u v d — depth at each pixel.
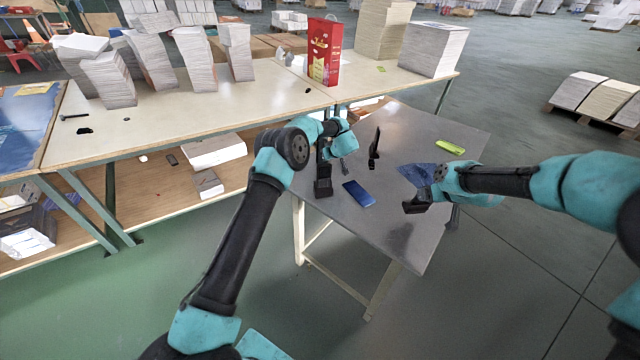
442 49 2.181
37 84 1.746
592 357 1.281
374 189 1.027
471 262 1.678
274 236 1.754
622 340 0.196
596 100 3.333
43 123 1.357
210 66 1.698
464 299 1.479
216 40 2.910
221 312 0.375
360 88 2.054
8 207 1.508
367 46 2.820
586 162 0.269
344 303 1.422
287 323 1.325
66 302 1.346
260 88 1.932
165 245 1.650
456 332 1.337
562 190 0.282
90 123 1.385
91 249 1.598
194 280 1.478
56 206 1.623
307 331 1.301
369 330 1.321
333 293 1.464
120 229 1.502
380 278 1.553
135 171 1.949
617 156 0.259
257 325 1.310
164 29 1.568
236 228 0.437
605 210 0.238
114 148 1.215
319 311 1.381
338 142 0.847
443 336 1.318
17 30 5.078
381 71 2.447
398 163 1.181
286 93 1.882
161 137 1.314
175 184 1.860
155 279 1.470
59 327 1.253
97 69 1.372
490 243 1.811
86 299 1.363
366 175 1.096
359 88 2.053
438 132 1.447
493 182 0.403
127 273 1.489
